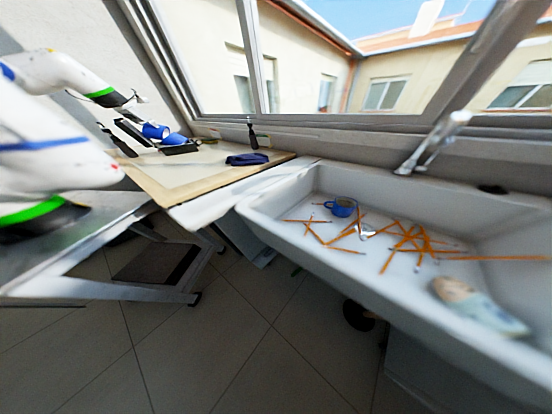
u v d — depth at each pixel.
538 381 0.123
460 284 0.284
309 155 0.692
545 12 0.259
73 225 0.357
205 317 0.665
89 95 0.485
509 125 0.361
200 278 0.819
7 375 0.528
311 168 0.554
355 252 0.395
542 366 0.125
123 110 0.572
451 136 0.235
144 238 1.083
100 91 0.487
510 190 0.378
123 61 0.829
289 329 0.623
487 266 0.347
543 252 0.277
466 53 0.312
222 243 1.030
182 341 0.597
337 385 0.496
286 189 0.476
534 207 0.319
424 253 0.393
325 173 0.594
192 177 0.487
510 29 0.285
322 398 0.474
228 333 0.616
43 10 0.618
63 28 0.665
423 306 0.164
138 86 0.916
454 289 0.279
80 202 0.448
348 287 0.260
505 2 0.241
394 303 0.184
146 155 0.739
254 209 0.389
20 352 0.578
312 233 0.468
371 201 0.551
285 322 0.644
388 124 0.488
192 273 0.684
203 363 0.544
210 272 0.848
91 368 0.539
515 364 0.126
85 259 0.938
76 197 0.475
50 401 0.479
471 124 0.395
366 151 0.528
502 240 0.355
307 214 0.552
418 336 0.235
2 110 0.208
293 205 0.581
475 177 0.406
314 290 0.754
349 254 0.399
